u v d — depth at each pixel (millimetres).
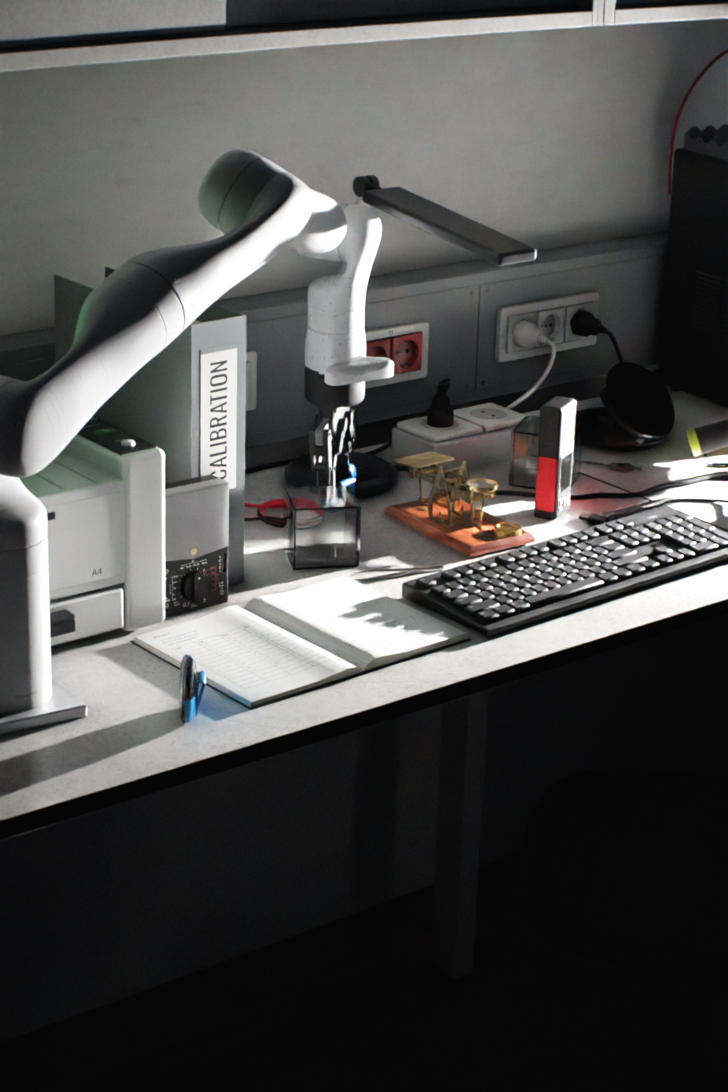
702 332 3218
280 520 2686
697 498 2833
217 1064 3158
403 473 2907
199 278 2194
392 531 2695
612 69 3197
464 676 2286
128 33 2286
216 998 3242
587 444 3050
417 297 2996
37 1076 3065
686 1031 3274
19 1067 3039
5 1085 3032
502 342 3109
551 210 3203
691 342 3241
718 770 3860
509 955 3473
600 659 3568
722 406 3246
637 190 3304
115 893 3061
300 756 3209
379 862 3381
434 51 2977
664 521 2680
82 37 2252
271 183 2276
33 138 2625
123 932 3092
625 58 3207
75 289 2536
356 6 2488
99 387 2104
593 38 3155
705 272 3189
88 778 2037
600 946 2398
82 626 2313
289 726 2158
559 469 2725
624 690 3630
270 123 2840
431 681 2271
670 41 3255
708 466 2974
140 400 2474
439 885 3339
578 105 3175
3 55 2194
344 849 3324
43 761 2067
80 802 2003
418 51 2959
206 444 2425
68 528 2267
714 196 3144
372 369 2630
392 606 2440
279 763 3186
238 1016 3278
